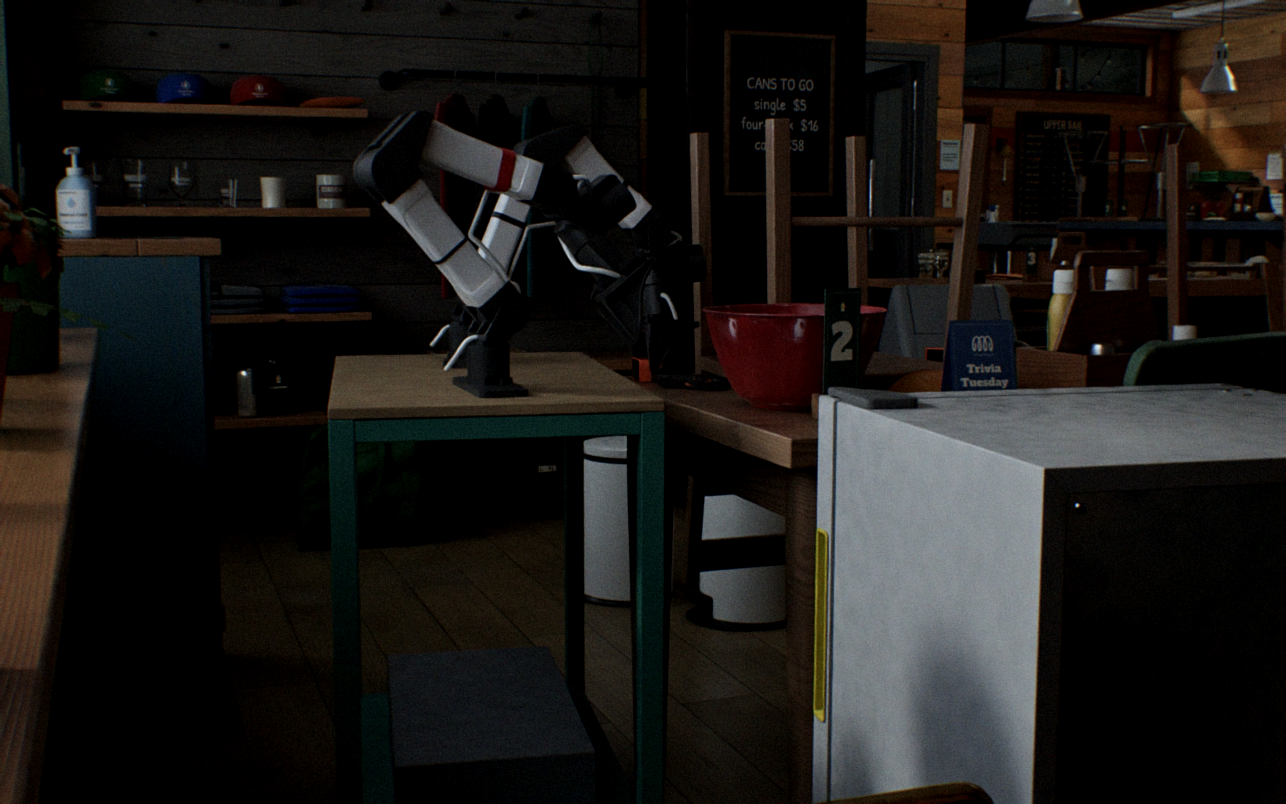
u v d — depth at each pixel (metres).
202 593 2.958
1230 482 1.060
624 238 5.200
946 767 1.189
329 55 4.760
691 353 5.065
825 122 5.124
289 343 4.821
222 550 4.439
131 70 4.551
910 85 9.540
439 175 4.936
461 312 2.475
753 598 3.570
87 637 2.888
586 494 3.824
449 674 2.441
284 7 4.693
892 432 1.277
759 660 3.328
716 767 2.673
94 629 2.891
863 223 2.385
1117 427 1.225
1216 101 14.704
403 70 4.577
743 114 5.009
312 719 2.929
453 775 2.047
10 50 4.098
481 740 2.130
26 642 0.663
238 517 4.847
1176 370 1.613
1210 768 1.085
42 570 0.800
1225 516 1.062
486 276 2.003
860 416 1.348
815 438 1.863
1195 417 1.289
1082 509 1.029
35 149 4.498
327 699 3.052
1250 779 1.095
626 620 3.662
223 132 4.670
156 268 2.854
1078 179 11.995
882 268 10.077
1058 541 1.030
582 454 2.652
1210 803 1.089
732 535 3.564
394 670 2.462
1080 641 1.044
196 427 2.916
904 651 1.265
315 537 4.429
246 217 4.667
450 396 1.973
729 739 2.818
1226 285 3.890
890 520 1.287
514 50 4.978
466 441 4.734
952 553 1.167
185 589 2.945
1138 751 1.068
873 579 1.329
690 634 3.538
